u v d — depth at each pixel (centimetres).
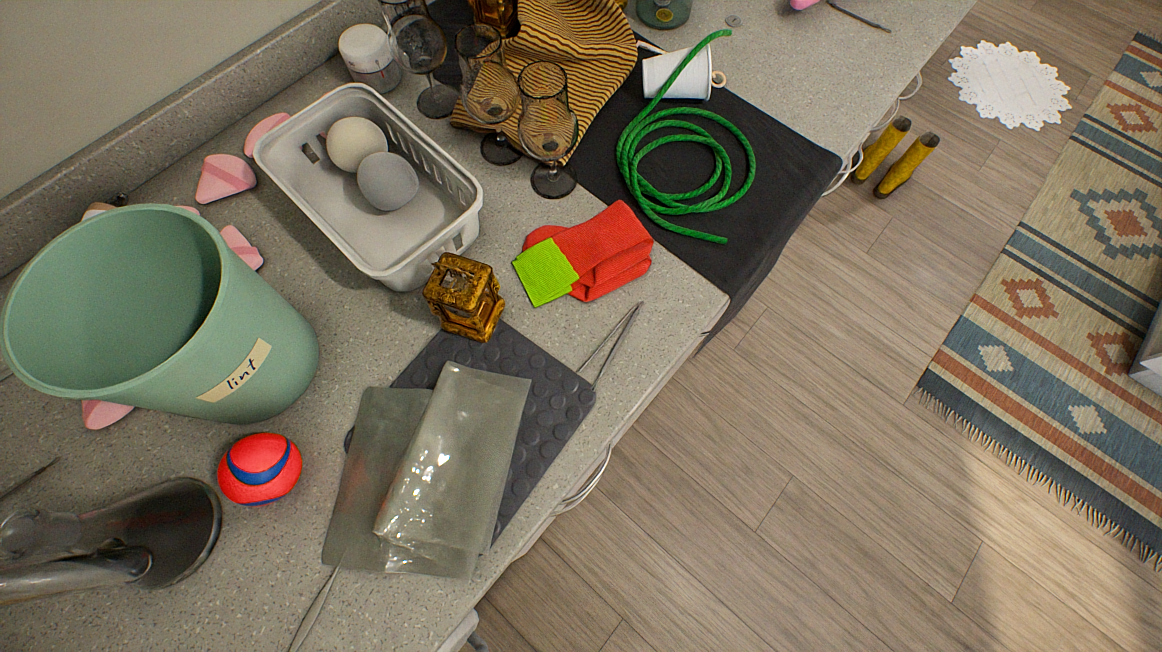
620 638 122.2
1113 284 162.0
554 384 51.9
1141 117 189.7
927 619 125.2
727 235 59.4
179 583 44.6
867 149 177.6
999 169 179.4
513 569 127.4
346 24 67.5
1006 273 162.7
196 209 59.4
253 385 43.6
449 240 53.1
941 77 196.0
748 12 74.3
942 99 191.6
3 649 42.5
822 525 133.0
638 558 129.0
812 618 124.7
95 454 48.6
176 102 57.8
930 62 199.0
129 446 49.0
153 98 57.5
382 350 53.2
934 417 144.6
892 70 70.4
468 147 63.7
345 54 61.6
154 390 36.0
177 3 53.8
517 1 74.0
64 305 39.4
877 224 169.4
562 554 129.0
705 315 55.6
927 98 191.6
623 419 51.0
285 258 57.1
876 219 170.2
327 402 51.0
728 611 124.9
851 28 73.5
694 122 65.8
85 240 39.2
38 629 43.1
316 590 44.6
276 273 56.4
